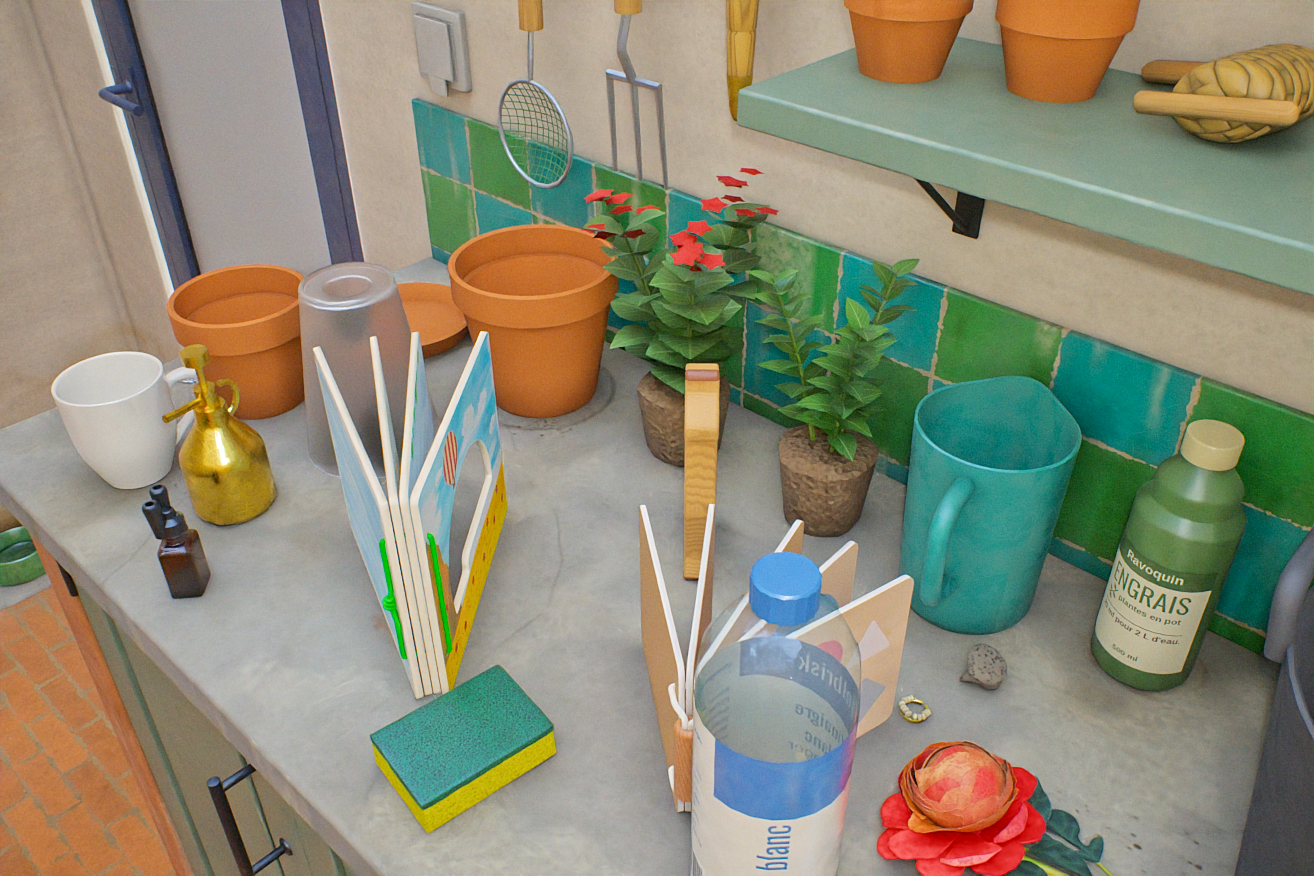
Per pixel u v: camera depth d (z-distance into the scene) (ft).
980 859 2.115
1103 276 2.599
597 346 3.514
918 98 2.214
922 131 2.058
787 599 1.579
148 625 2.812
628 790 2.393
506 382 3.491
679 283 2.933
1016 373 2.843
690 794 2.195
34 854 5.558
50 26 6.346
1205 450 2.284
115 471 3.189
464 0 3.753
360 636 2.776
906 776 2.262
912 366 3.065
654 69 3.293
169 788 4.076
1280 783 1.818
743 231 3.285
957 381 2.982
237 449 3.039
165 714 3.566
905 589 2.307
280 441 3.475
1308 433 2.398
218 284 3.620
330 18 4.353
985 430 2.842
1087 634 2.771
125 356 3.276
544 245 3.680
